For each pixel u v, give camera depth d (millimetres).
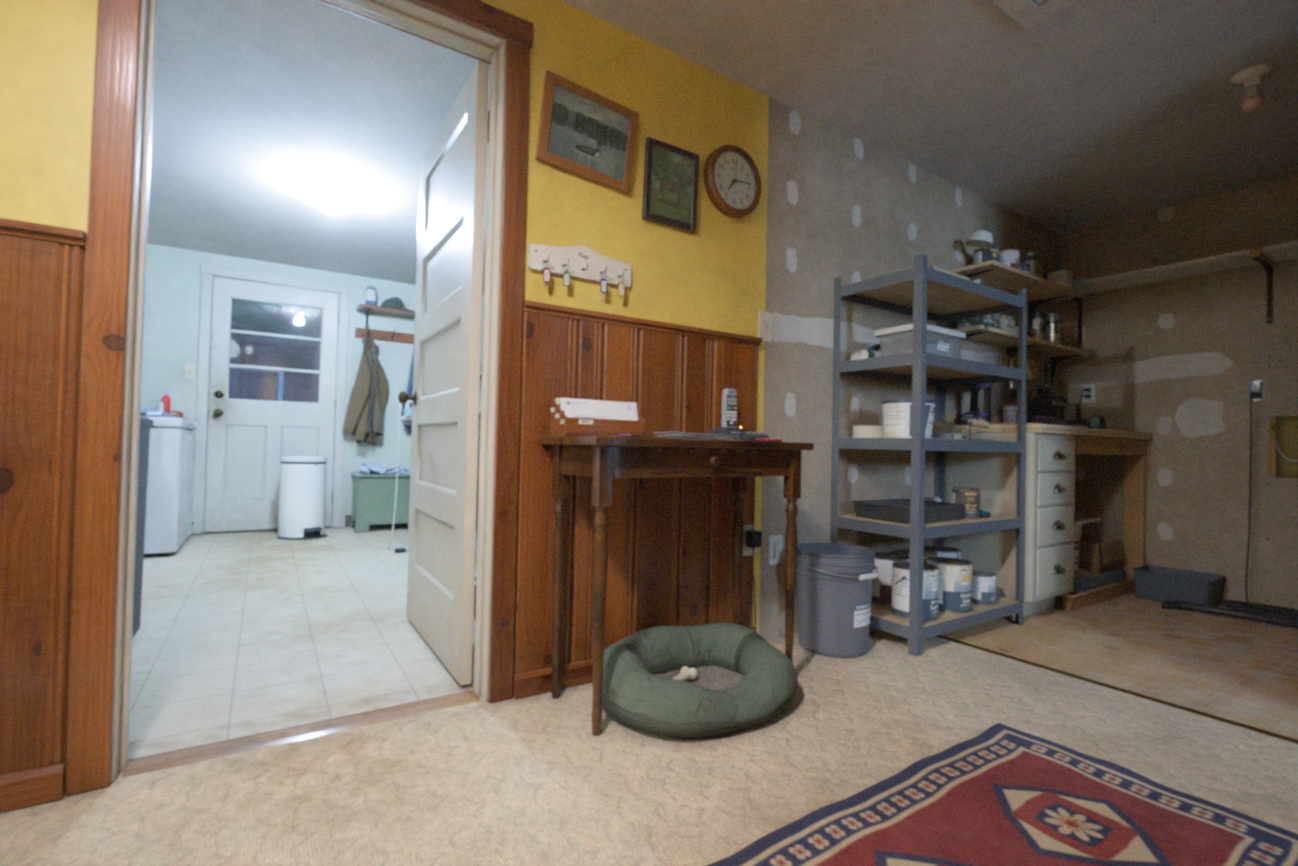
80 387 1214
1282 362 2843
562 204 1827
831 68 2127
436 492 2081
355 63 2157
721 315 2173
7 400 1157
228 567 3330
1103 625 2582
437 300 2203
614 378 1907
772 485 2311
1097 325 3494
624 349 1928
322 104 2428
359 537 4443
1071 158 2729
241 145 2785
